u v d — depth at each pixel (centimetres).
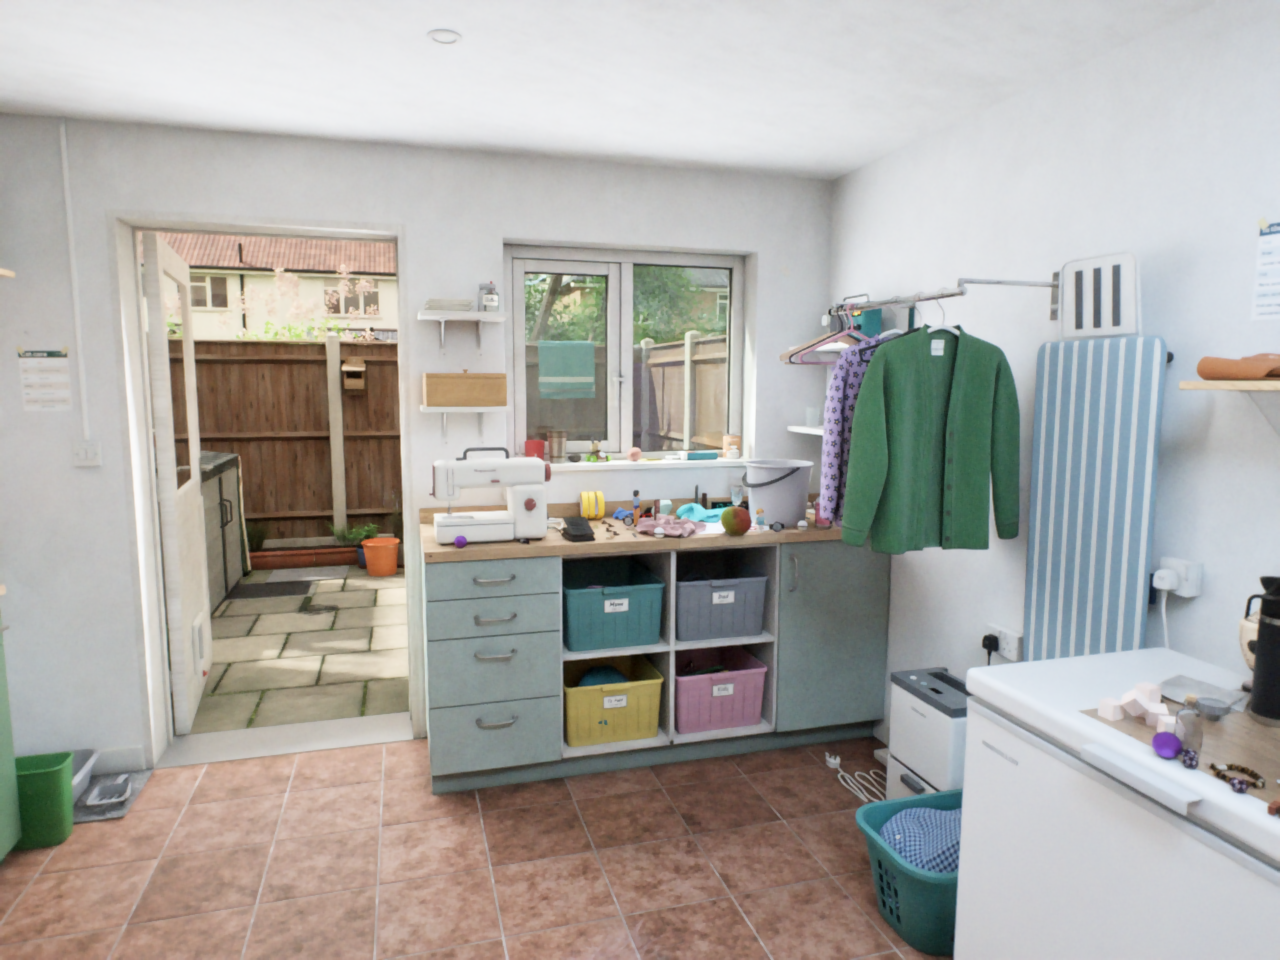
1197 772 130.4
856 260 341.2
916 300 246.3
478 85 244.8
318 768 308.9
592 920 222.5
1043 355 231.6
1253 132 182.2
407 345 316.3
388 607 529.3
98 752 295.6
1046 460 232.1
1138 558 204.2
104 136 280.7
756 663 327.2
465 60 225.7
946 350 240.0
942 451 243.6
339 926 219.5
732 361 369.7
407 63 228.0
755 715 320.5
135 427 299.2
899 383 231.1
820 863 249.4
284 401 666.6
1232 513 189.5
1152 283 207.8
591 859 250.7
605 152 315.8
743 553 341.3
